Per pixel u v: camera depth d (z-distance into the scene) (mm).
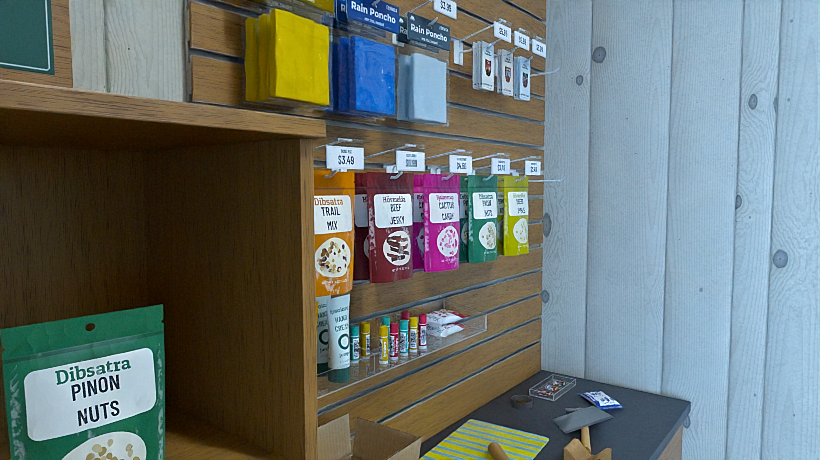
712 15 1465
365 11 957
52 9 463
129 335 501
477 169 1453
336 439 1012
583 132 1695
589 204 1697
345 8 954
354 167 824
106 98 394
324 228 820
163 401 526
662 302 1586
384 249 934
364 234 963
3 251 638
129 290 753
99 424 472
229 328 657
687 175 1525
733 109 1448
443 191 1080
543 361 1823
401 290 1203
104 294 728
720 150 1472
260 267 613
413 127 1211
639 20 1577
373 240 924
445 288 1336
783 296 1406
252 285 624
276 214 590
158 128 467
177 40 801
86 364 472
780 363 1419
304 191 568
